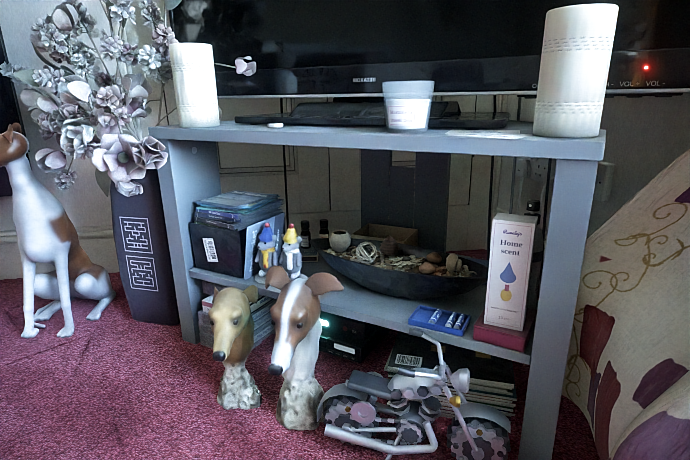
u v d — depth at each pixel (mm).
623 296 583
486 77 722
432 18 739
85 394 860
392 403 674
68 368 944
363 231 1082
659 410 442
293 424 758
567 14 515
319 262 996
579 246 557
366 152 1072
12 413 813
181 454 712
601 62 522
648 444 446
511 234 618
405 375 601
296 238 868
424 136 611
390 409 719
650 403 494
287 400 765
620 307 580
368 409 657
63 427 776
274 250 887
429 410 660
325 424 726
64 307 1069
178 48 803
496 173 1499
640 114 900
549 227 568
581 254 558
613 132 977
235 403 812
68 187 1005
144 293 1091
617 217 584
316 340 765
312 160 1418
